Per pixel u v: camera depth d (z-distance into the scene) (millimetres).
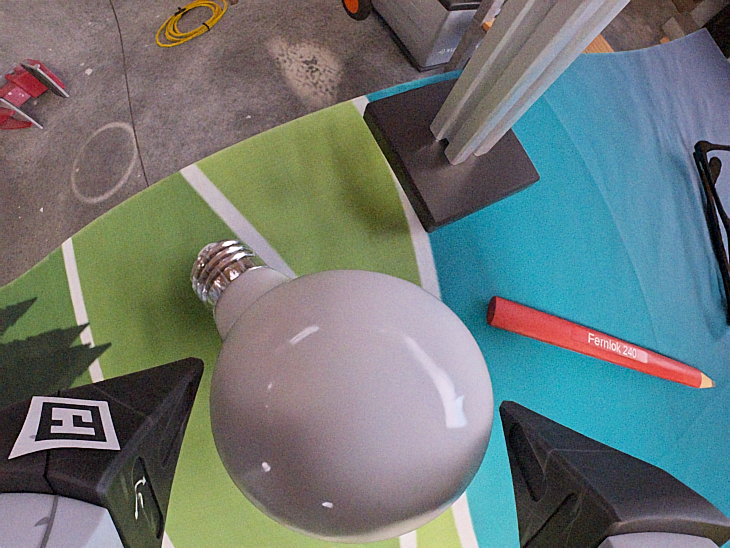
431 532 150
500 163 168
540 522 69
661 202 200
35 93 844
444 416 82
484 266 172
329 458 76
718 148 200
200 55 972
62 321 139
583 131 196
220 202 159
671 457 175
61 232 834
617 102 209
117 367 141
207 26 960
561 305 175
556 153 189
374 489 76
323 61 1019
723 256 199
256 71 987
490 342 167
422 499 80
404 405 79
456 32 834
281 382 81
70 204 849
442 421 82
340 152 170
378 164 172
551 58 91
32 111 862
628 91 215
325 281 101
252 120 962
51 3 928
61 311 140
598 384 172
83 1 947
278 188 164
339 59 1029
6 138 837
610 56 220
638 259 188
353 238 165
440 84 170
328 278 102
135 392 69
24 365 131
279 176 165
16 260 793
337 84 1013
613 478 60
